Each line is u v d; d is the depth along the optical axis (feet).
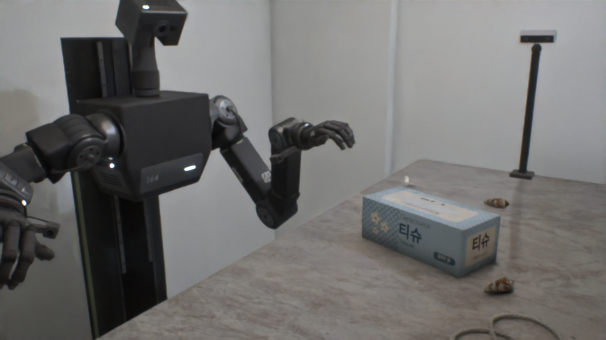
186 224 6.654
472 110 6.206
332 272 2.858
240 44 6.995
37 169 3.167
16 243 1.780
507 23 5.758
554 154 5.773
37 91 4.789
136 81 3.843
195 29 6.286
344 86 6.956
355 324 2.345
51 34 4.818
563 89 5.574
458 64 6.182
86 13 5.077
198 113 4.103
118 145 3.539
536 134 5.839
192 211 6.710
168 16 3.616
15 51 4.572
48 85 4.868
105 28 5.275
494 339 2.177
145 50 3.790
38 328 5.151
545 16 5.519
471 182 4.564
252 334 2.271
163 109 3.801
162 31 3.668
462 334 2.262
